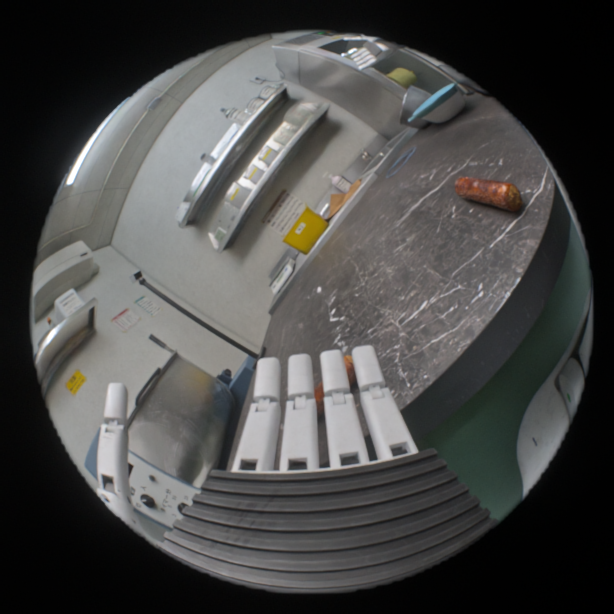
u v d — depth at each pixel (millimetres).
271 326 905
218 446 689
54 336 489
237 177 1429
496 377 685
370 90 794
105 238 1419
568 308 427
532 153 92
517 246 119
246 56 851
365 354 131
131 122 712
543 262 102
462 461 598
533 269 105
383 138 1263
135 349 1118
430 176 338
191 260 1678
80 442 420
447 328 156
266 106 1071
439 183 292
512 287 113
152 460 430
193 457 543
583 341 101
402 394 160
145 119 840
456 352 137
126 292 1371
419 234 273
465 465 574
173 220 1529
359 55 256
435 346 158
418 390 149
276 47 532
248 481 54
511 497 261
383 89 721
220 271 1728
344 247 597
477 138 228
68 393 536
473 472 521
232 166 1387
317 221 1082
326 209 1385
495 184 133
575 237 357
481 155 205
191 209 1277
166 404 616
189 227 1426
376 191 665
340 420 95
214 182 1368
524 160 113
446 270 191
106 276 1292
